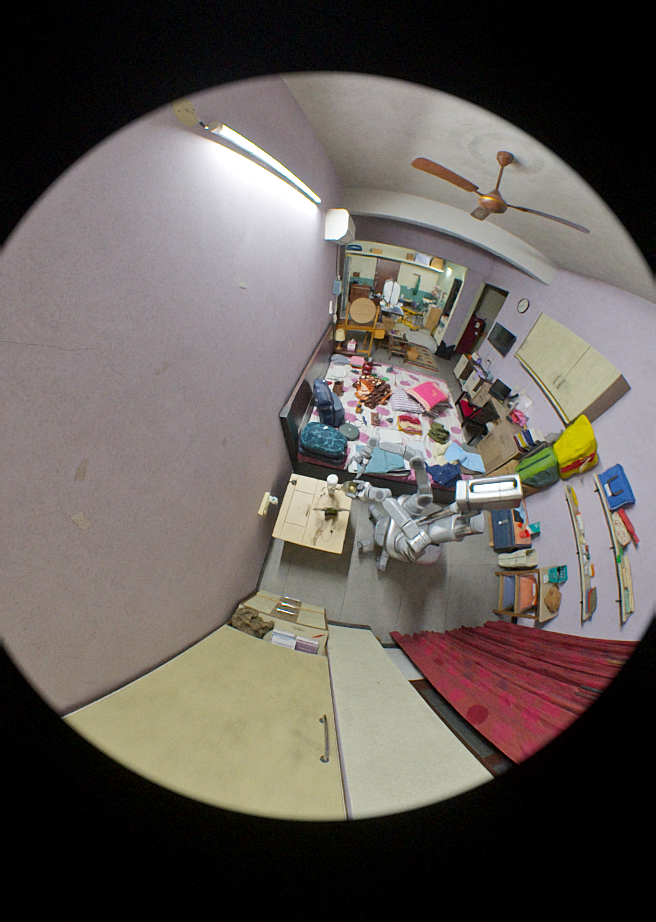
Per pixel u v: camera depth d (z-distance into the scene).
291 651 0.660
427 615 1.194
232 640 0.603
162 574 0.375
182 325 0.338
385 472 1.489
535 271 0.772
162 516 0.397
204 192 0.145
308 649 0.749
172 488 0.436
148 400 0.313
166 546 0.407
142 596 0.280
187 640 0.420
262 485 1.189
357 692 0.366
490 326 3.417
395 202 0.907
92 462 0.194
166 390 0.360
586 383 0.569
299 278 0.899
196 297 0.337
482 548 1.512
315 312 1.451
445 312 4.360
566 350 0.732
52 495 0.108
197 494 0.557
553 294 0.770
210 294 0.377
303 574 1.496
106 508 0.224
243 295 0.516
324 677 0.467
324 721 0.192
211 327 0.440
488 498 0.457
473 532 0.669
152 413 0.333
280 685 0.368
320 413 1.751
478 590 1.243
